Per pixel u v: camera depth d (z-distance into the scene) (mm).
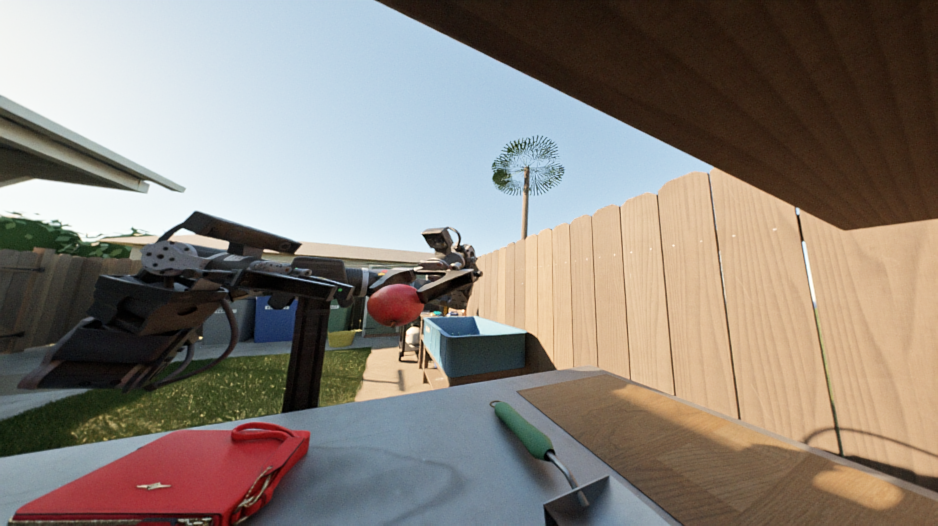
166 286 265
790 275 522
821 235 488
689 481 224
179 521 160
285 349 2968
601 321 971
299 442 227
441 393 409
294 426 302
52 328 2908
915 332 394
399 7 65
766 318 550
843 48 74
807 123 106
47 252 2766
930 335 383
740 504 200
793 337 511
